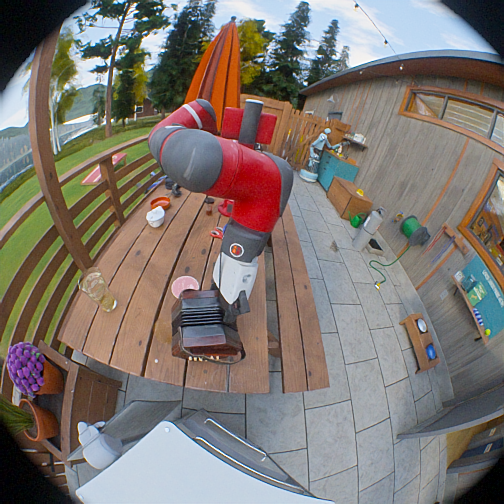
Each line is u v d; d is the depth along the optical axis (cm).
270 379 103.0
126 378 75.5
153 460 13.3
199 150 16.6
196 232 79.5
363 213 276.8
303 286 111.6
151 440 16.6
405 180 203.6
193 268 64.8
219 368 42.3
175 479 11.5
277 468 33.2
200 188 19.5
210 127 48.4
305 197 330.8
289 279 113.3
